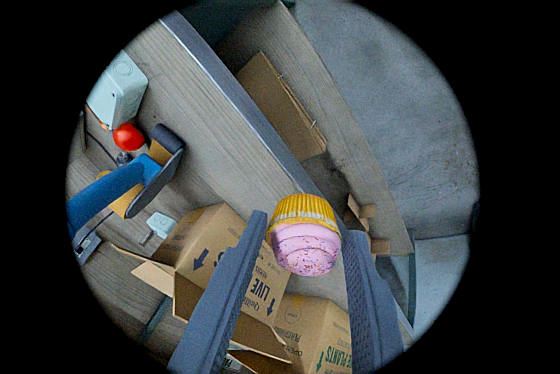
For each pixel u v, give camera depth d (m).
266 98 0.766
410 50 0.637
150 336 0.629
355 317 0.089
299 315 0.647
